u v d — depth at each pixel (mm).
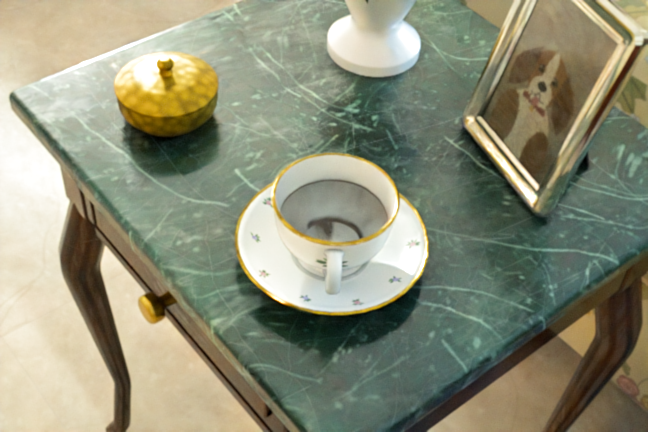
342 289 686
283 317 677
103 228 858
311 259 662
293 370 647
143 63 799
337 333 670
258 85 856
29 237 1480
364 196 716
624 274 854
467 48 913
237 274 702
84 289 997
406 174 787
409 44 882
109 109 822
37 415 1265
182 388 1307
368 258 670
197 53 884
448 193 774
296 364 650
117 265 1451
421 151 807
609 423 1307
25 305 1389
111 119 813
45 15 1885
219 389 1309
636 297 899
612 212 770
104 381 1307
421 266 690
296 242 656
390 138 817
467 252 730
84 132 800
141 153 786
